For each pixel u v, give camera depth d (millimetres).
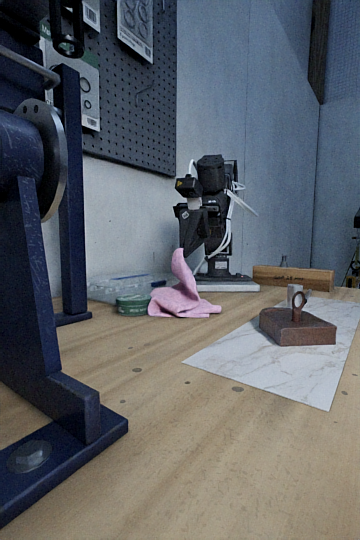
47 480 153
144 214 897
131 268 869
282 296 684
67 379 192
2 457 166
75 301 465
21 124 201
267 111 1674
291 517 144
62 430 189
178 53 970
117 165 793
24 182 198
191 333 417
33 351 205
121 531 136
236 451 187
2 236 218
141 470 171
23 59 334
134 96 798
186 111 1032
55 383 190
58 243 667
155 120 876
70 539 133
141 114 826
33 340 203
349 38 2683
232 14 1249
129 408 233
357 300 647
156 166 896
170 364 314
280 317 413
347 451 189
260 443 195
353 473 171
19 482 149
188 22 1002
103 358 328
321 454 186
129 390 260
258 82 1535
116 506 149
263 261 1808
